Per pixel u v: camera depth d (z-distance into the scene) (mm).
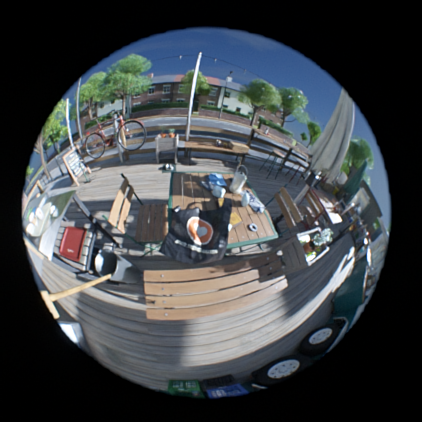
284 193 961
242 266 799
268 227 707
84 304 459
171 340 597
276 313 850
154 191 1755
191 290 647
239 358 462
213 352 546
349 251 1554
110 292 747
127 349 327
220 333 717
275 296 1001
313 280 1104
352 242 1876
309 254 807
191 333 692
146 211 961
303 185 3096
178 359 426
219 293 656
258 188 2261
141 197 1637
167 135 2045
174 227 590
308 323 616
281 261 1173
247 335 690
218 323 796
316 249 878
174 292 619
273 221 1668
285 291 1036
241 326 773
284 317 794
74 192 391
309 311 762
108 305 636
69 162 1082
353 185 1054
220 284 698
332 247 1577
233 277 739
